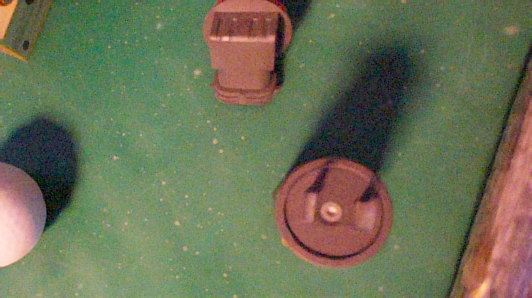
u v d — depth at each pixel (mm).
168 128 200
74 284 204
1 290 212
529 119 153
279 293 183
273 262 185
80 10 215
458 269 162
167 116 200
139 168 201
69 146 210
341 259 118
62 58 215
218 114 195
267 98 183
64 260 206
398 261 174
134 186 201
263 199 188
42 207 191
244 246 188
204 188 194
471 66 174
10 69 221
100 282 201
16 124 218
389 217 116
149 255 197
